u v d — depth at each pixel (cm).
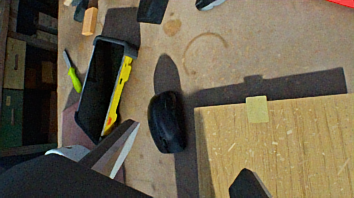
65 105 54.8
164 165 28.1
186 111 26.4
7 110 140.9
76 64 52.3
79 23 53.6
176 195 26.2
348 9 15.9
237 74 22.1
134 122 10.1
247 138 19.7
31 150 148.5
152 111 25.6
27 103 217.9
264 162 18.4
